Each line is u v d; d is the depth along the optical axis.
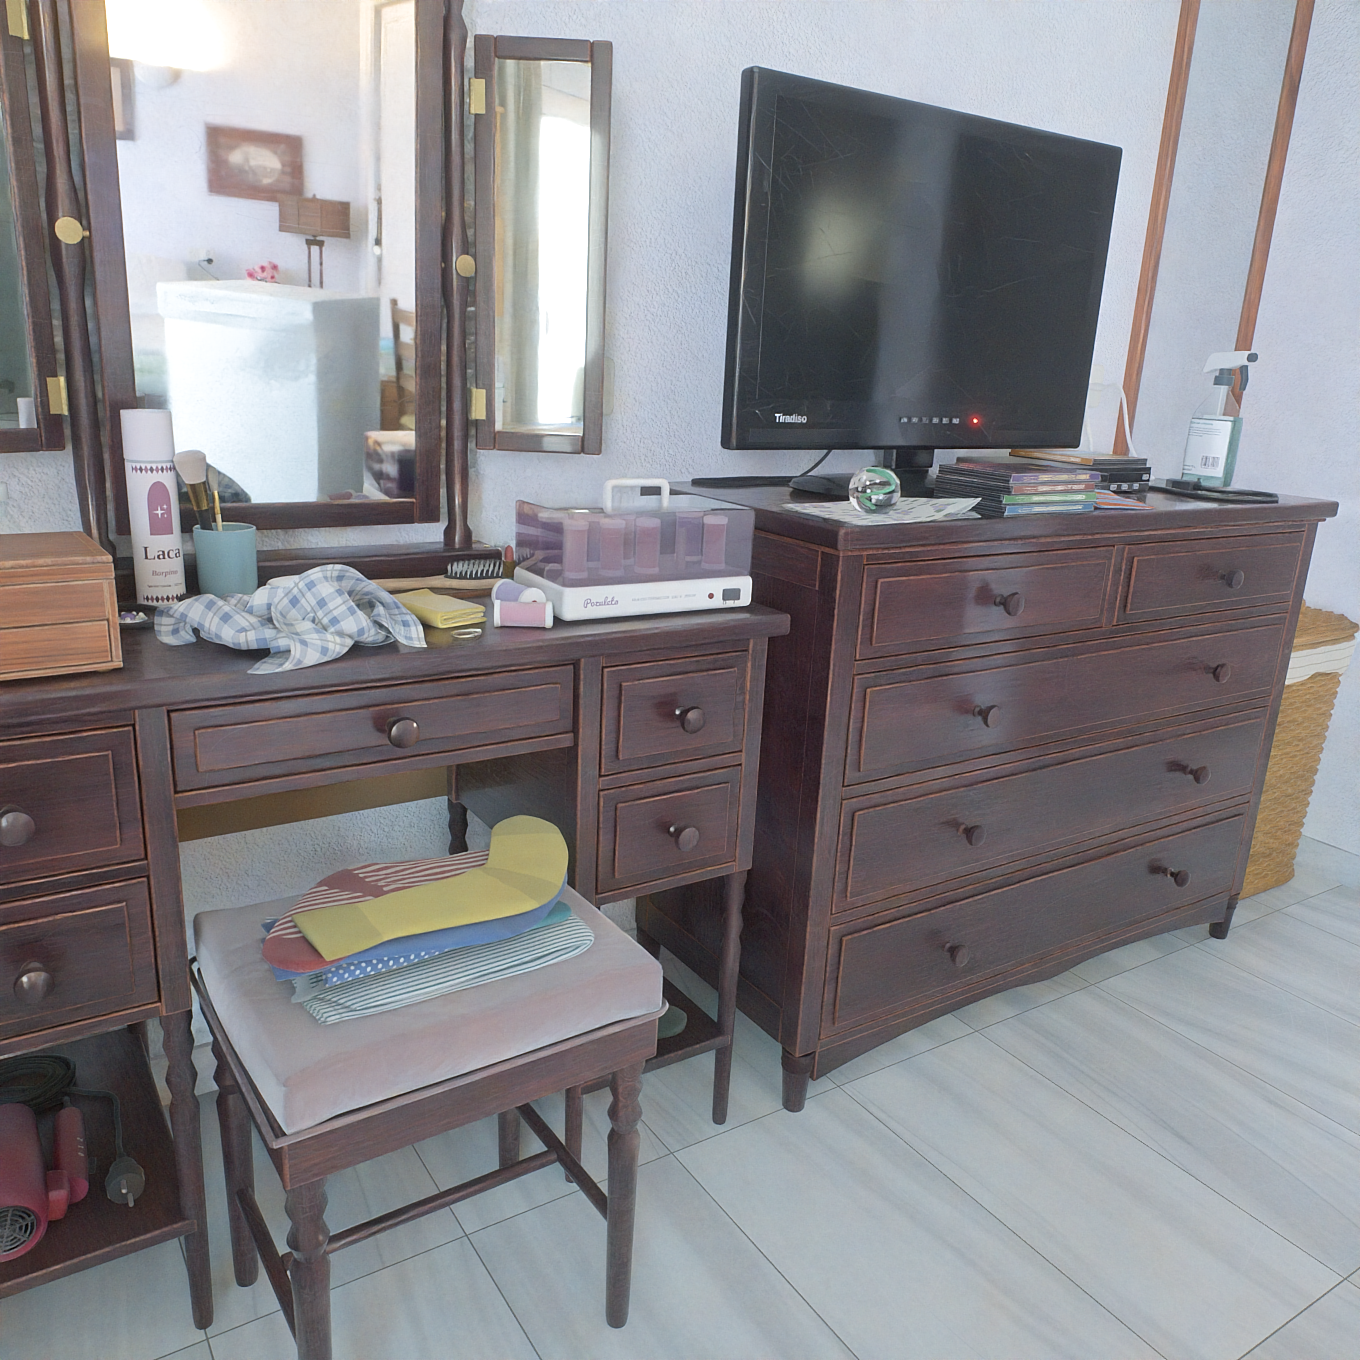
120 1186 1.193
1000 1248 1.398
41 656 0.973
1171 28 2.122
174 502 1.238
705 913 1.758
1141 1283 1.354
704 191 1.680
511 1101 1.067
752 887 1.641
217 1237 1.356
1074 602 1.651
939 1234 1.416
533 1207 1.427
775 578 1.510
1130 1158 1.570
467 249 1.430
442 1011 1.022
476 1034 1.015
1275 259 2.448
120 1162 1.216
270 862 1.586
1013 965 1.822
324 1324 1.022
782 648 1.515
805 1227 1.416
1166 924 2.060
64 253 1.195
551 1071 1.086
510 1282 1.311
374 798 1.609
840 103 1.479
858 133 1.506
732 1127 1.594
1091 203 1.779
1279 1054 1.832
